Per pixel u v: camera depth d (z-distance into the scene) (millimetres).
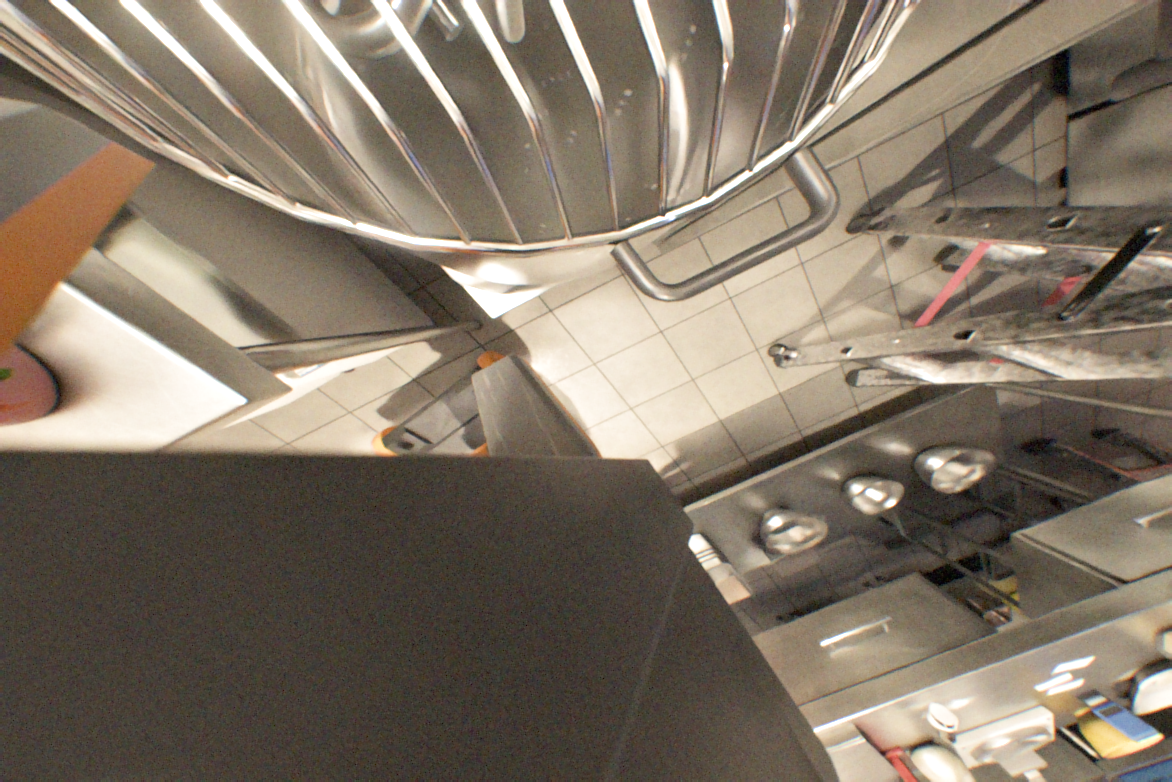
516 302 633
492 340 1060
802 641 691
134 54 146
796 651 681
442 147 321
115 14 146
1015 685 593
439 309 998
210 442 1086
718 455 1397
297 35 250
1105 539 622
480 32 78
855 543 1803
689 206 141
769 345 1198
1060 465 1735
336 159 289
